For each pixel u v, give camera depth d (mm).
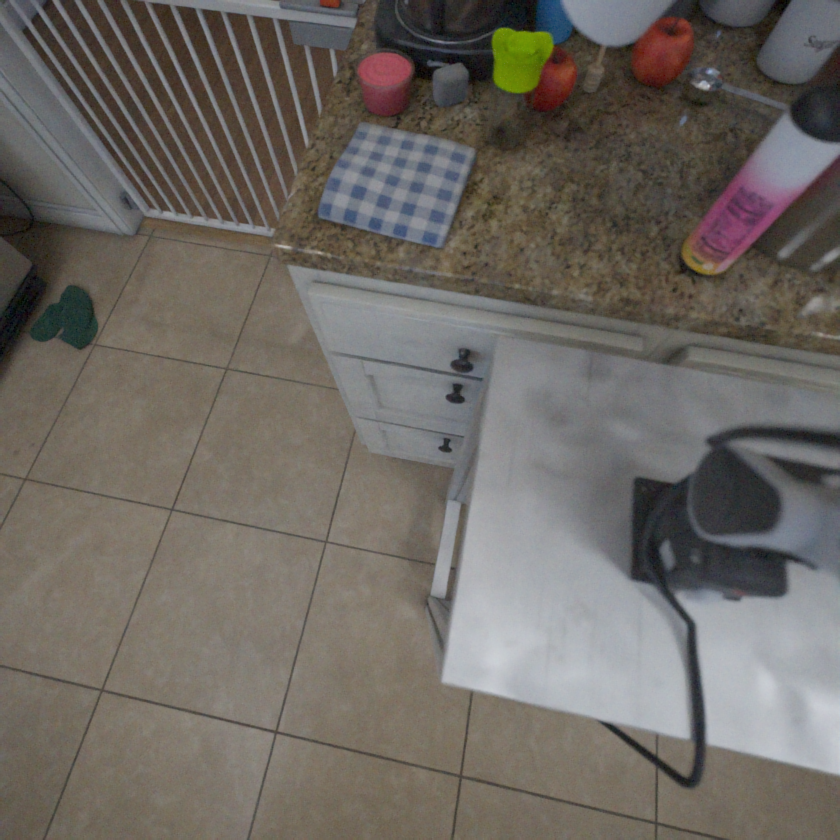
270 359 1483
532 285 497
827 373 524
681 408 441
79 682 1154
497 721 1125
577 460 422
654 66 578
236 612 1213
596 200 541
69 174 1413
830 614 376
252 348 1498
